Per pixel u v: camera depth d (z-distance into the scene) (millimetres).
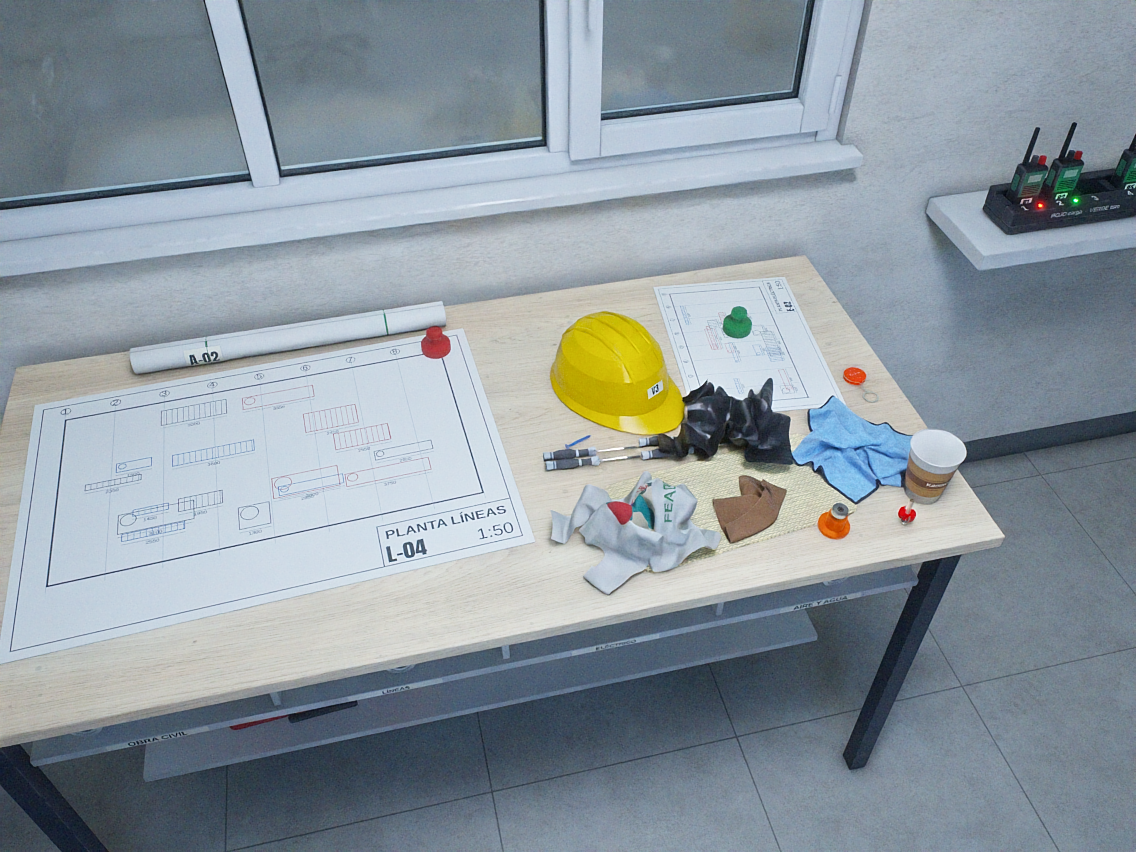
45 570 1588
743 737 2343
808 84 1961
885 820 2199
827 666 2482
